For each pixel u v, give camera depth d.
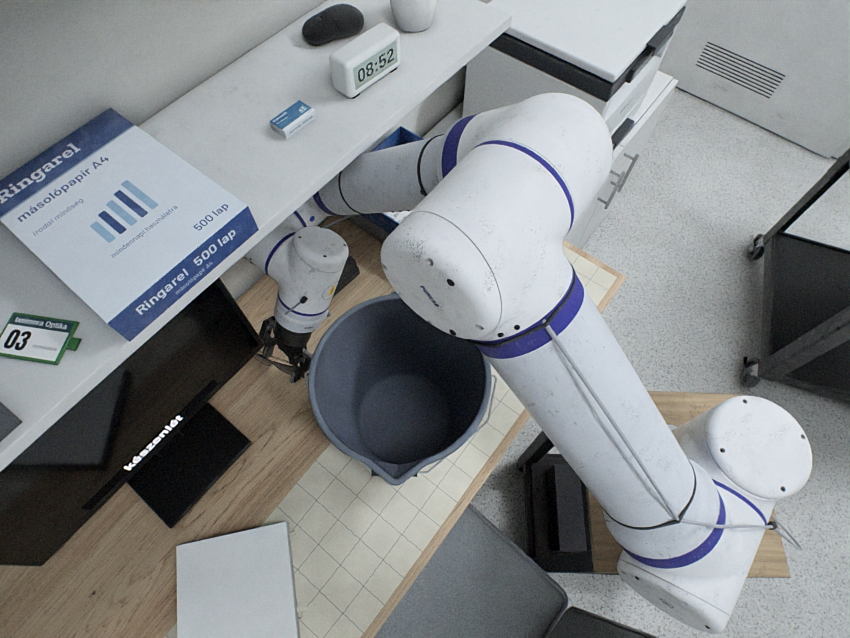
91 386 0.581
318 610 0.905
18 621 0.890
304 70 0.824
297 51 0.847
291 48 0.851
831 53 2.138
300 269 0.855
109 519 0.975
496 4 1.220
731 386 1.893
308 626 0.894
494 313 0.435
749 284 2.109
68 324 0.596
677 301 2.067
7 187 0.638
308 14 0.898
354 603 0.912
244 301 1.210
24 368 0.573
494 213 0.432
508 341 0.481
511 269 0.435
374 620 0.900
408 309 0.927
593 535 0.934
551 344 0.482
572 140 0.479
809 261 1.933
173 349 0.801
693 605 0.648
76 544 0.953
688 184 2.369
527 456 1.574
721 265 2.153
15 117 0.622
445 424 1.064
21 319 0.599
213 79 0.813
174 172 0.650
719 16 2.318
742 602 1.552
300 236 0.856
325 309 0.945
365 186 0.761
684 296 2.078
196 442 1.037
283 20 0.872
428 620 1.139
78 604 0.905
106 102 0.706
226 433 1.047
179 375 0.852
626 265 2.149
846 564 1.602
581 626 0.992
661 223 2.257
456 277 0.413
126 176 0.647
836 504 1.691
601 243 2.202
